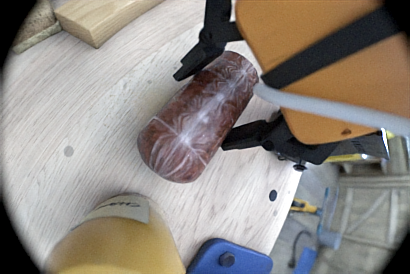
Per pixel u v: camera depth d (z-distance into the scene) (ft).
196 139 0.307
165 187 0.450
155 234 0.199
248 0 0.165
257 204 0.587
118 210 0.224
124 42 0.472
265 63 0.216
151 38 0.525
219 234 0.490
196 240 0.450
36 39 0.291
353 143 0.383
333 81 0.165
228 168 0.560
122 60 0.460
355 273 3.150
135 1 0.419
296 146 0.319
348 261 3.798
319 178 5.828
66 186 0.315
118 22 0.425
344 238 4.671
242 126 0.448
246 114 0.652
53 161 0.309
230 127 0.397
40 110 0.306
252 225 0.557
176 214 0.445
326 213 5.781
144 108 0.469
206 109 0.328
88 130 0.377
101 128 0.396
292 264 4.007
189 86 0.363
